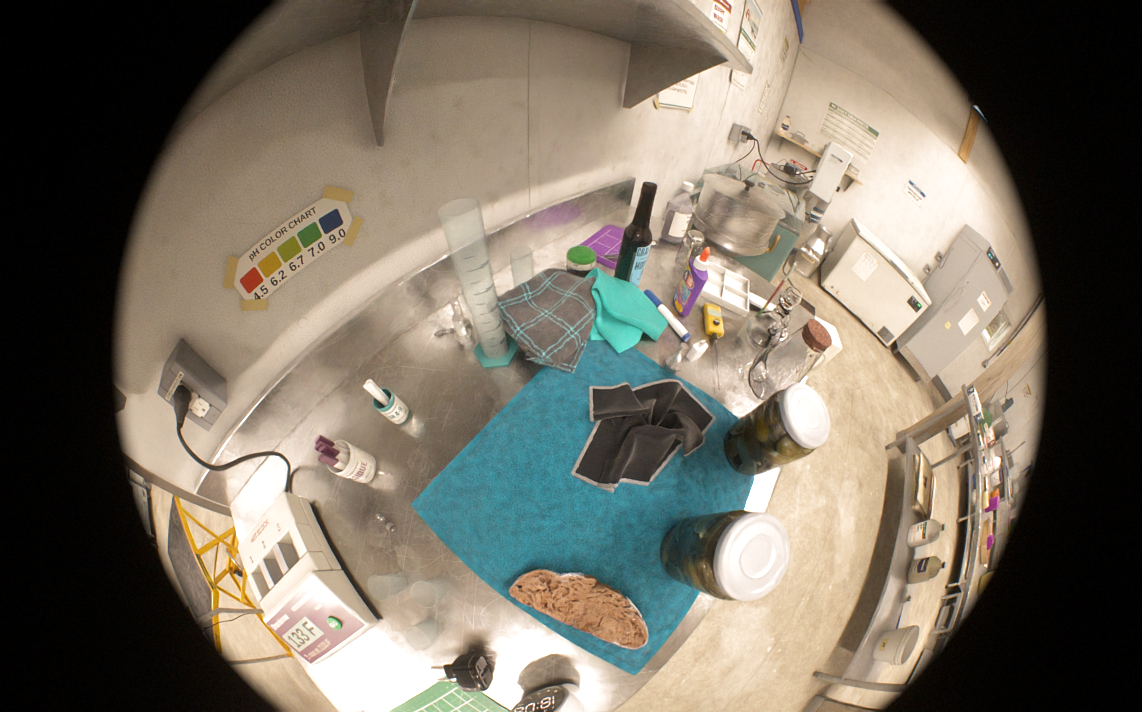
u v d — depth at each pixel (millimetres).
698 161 1044
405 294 404
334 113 152
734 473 343
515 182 464
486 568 255
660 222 752
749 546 167
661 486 332
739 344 494
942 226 906
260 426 240
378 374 394
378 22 70
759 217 571
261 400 234
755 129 1443
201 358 123
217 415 142
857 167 1505
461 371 414
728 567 158
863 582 668
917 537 495
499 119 340
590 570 266
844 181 1740
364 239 306
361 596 194
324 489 269
